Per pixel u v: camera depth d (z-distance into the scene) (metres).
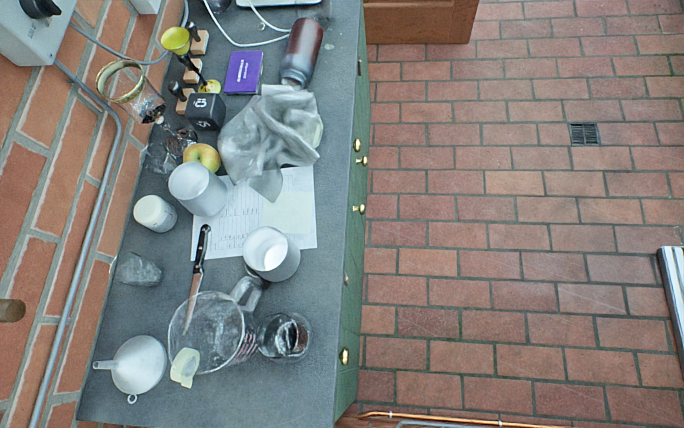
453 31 1.853
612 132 1.683
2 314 0.390
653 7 1.878
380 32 1.902
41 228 0.618
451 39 1.899
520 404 1.373
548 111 1.751
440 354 1.456
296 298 0.719
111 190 0.773
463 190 1.667
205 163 0.773
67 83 0.661
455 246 1.590
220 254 0.764
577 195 1.606
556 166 1.659
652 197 1.571
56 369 0.653
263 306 0.720
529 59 1.853
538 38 1.891
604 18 1.889
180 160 0.849
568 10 1.927
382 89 1.887
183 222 0.797
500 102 1.792
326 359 0.677
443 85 1.859
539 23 1.919
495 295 1.506
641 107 1.708
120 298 0.756
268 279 0.692
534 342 1.436
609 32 1.857
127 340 0.718
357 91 1.126
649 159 1.623
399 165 1.742
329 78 0.880
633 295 1.453
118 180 0.790
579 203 1.593
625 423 1.322
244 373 0.684
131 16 0.820
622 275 1.481
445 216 1.637
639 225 1.539
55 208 0.643
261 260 0.732
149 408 0.681
